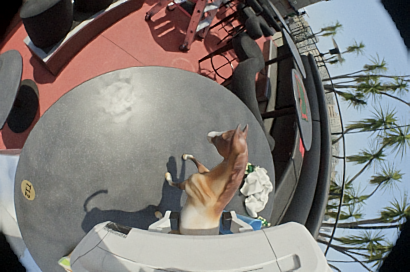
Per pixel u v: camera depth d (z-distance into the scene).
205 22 1.241
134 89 0.200
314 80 2.138
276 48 2.899
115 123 0.180
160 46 1.209
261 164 0.409
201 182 0.138
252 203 0.336
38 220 0.065
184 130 0.252
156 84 0.224
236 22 2.234
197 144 0.267
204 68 1.547
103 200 0.154
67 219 0.107
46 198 0.090
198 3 0.815
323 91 1.859
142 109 0.207
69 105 0.132
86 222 0.127
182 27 1.389
